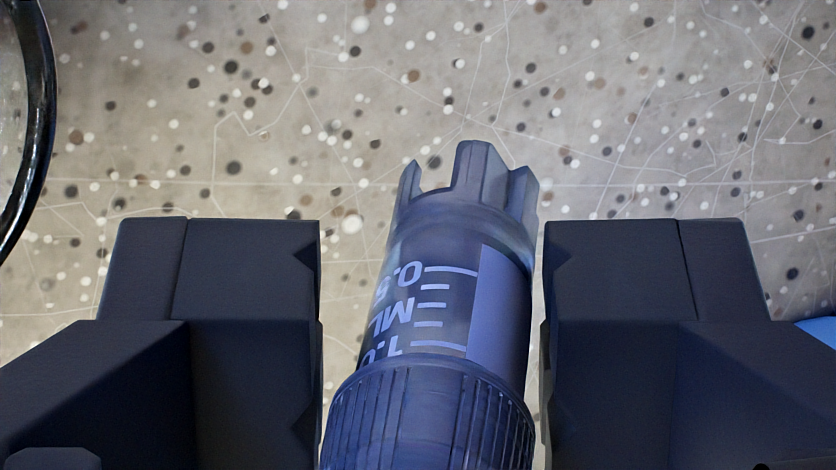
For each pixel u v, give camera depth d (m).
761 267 0.341
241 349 0.142
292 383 0.144
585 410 0.145
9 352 0.301
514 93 0.310
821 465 0.111
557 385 0.144
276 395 0.144
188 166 0.297
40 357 0.136
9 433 0.126
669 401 0.144
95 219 0.296
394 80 0.302
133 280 0.145
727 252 0.149
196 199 0.300
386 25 0.297
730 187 0.331
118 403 0.135
